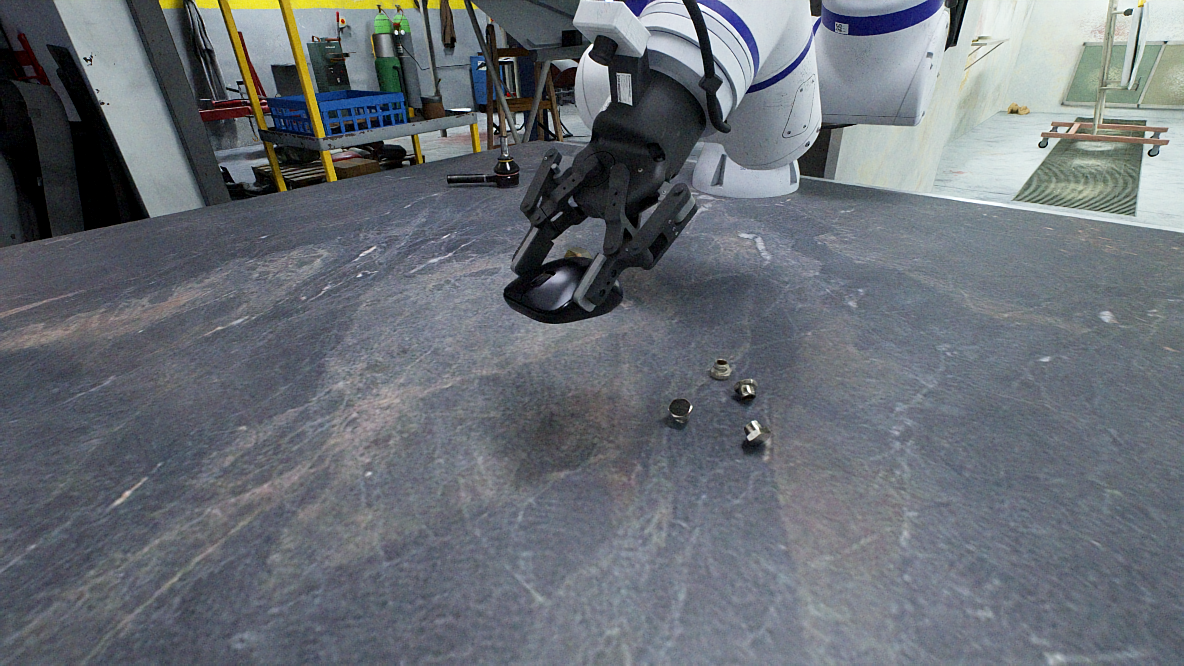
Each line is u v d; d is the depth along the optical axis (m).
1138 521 0.322
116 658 0.272
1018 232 0.757
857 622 0.274
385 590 0.300
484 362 0.508
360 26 7.318
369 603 0.294
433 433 0.419
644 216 0.889
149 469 0.395
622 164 0.380
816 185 1.018
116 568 0.320
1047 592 0.284
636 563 0.310
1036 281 0.616
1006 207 0.857
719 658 0.261
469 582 0.303
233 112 5.855
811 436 0.399
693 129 0.387
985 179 4.068
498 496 0.359
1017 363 0.472
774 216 0.862
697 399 0.444
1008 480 0.354
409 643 0.273
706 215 0.881
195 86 6.219
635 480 0.367
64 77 1.667
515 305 0.380
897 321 0.546
